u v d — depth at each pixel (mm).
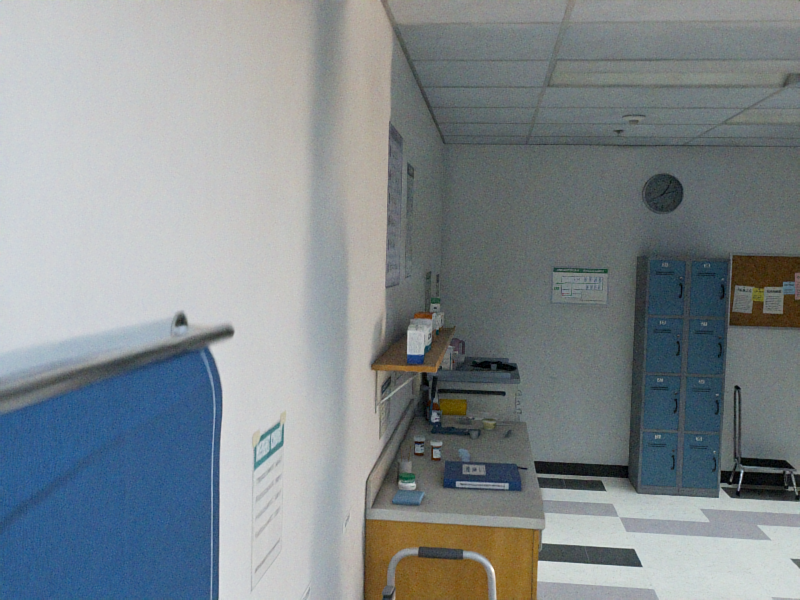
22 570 598
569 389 6673
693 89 4292
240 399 1381
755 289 6448
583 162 6554
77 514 675
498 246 6669
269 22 1488
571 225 6594
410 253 4190
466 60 3747
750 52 3494
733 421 6445
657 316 6115
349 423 2487
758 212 6426
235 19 1295
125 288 933
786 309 6432
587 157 6548
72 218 811
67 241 803
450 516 2830
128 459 768
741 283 6458
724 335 6070
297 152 1729
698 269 6062
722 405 6100
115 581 752
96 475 706
